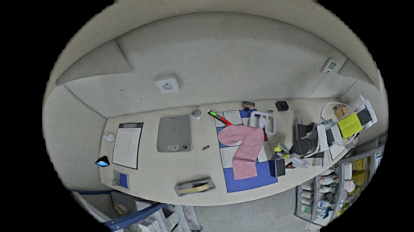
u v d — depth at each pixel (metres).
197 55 0.285
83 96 0.276
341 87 0.431
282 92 0.518
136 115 0.552
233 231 0.516
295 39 0.198
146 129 0.497
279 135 0.456
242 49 0.272
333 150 0.354
